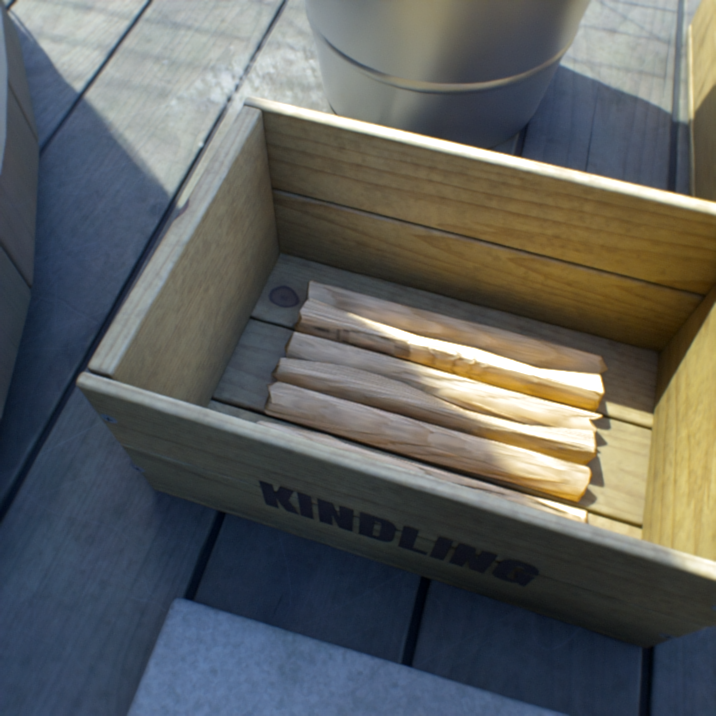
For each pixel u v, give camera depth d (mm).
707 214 352
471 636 374
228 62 621
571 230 390
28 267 427
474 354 430
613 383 447
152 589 384
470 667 366
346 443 422
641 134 582
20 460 422
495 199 388
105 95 595
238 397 437
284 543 399
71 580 386
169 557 393
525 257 420
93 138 568
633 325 443
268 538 400
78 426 434
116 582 386
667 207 356
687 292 405
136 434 326
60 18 650
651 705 360
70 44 630
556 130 582
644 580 280
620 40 647
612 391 444
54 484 414
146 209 529
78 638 370
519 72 491
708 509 314
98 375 300
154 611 378
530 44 468
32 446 428
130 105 589
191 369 386
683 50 642
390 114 527
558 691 361
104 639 370
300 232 468
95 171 548
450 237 426
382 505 302
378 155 387
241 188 385
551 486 401
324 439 403
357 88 523
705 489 323
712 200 491
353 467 276
